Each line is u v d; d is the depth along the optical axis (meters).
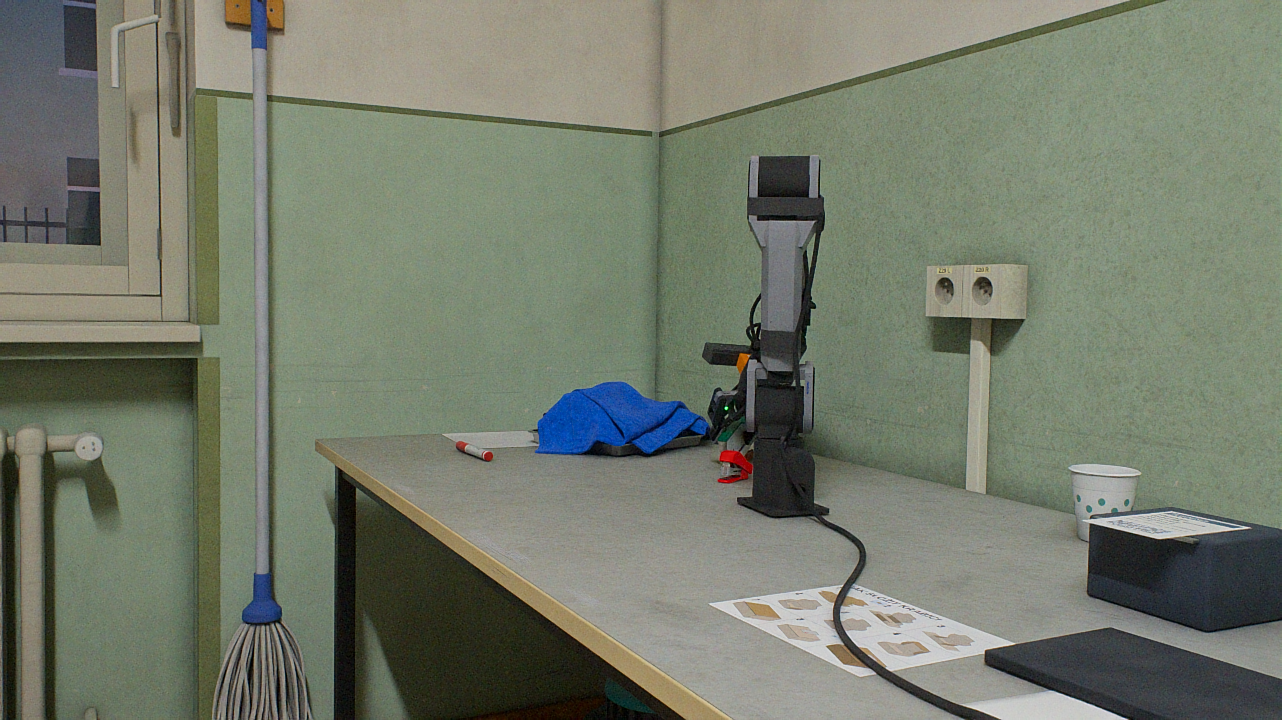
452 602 2.259
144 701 2.140
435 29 2.173
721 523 1.283
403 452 1.815
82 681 2.090
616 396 1.894
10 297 2.051
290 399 2.091
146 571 2.127
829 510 1.374
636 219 2.395
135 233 2.137
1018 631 0.884
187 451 2.146
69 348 1.921
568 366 2.344
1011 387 1.495
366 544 2.172
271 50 2.039
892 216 1.712
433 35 2.172
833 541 1.198
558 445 1.843
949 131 1.597
